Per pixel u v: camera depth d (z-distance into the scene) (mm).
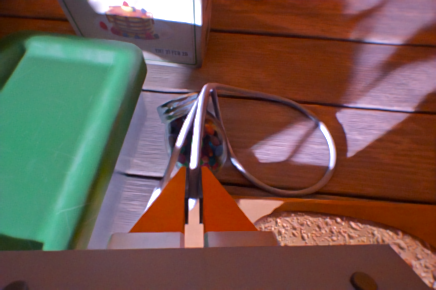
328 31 296
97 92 175
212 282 62
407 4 317
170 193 121
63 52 189
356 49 285
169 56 258
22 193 144
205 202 115
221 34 295
